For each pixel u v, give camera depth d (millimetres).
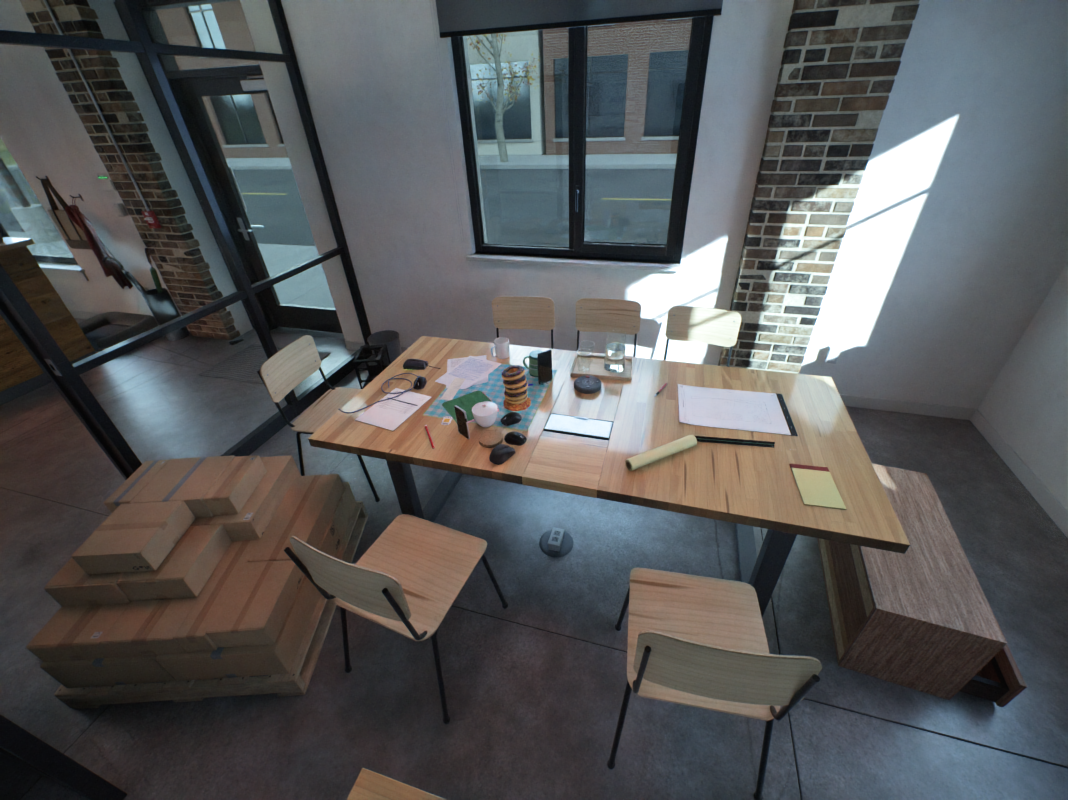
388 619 1521
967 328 2726
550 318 2964
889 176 2436
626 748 1571
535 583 2116
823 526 1429
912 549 1736
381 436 1898
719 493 1561
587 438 1837
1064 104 2114
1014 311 2613
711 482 1606
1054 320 2459
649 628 1463
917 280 2662
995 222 2418
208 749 1614
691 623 1472
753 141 2518
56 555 2353
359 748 1599
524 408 2020
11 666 1884
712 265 2933
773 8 2208
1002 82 2131
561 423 1927
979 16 2039
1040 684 1689
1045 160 2235
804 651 1818
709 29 2356
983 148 2273
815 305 2798
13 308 1813
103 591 1645
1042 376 2491
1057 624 1870
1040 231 2387
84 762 1595
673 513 2436
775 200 2560
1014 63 2087
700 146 2599
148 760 1593
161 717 1704
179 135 2336
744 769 1510
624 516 2431
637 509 2468
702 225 2821
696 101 2535
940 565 1675
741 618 1479
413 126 2978
